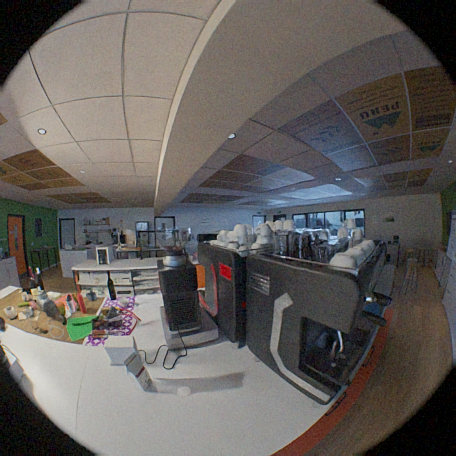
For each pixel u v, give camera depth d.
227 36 0.181
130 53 0.320
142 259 3.015
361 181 2.508
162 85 0.634
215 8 0.171
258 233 0.803
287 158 1.867
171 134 0.658
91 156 1.249
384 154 1.194
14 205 1.254
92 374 0.279
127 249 4.209
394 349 0.645
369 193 3.490
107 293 2.079
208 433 0.168
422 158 0.801
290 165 2.113
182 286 0.734
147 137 1.214
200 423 0.215
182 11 0.162
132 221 6.086
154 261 2.910
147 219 6.429
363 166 1.743
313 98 0.734
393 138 0.816
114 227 5.662
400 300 1.471
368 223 4.479
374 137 0.956
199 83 0.357
